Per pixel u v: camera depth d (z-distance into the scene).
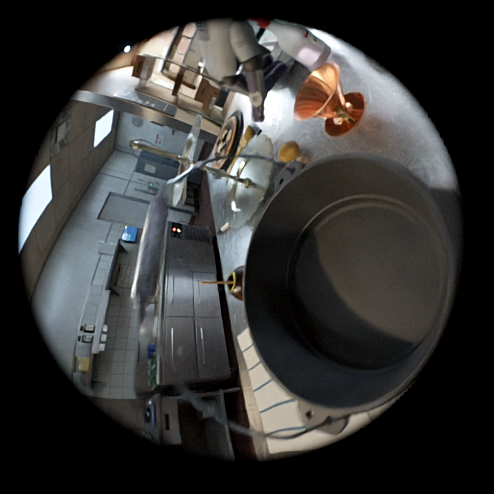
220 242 0.826
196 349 1.994
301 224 0.361
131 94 2.099
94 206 3.678
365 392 0.165
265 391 0.409
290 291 0.375
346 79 0.362
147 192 4.721
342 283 0.300
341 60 0.377
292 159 0.466
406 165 0.246
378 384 0.167
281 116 0.573
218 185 1.004
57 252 2.712
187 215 5.303
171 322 2.055
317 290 0.340
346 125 0.347
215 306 2.445
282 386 0.223
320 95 0.356
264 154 0.517
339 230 0.323
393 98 0.266
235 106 1.023
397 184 0.181
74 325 2.215
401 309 0.218
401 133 0.255
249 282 0.356
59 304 2.272
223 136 1.043
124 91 2.083
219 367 1.948
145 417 1.885
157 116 2.069
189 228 3.286
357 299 0.273
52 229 2.626
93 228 3.338
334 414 0.157
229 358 2.362
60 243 2.832
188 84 4.663
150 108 2.031
